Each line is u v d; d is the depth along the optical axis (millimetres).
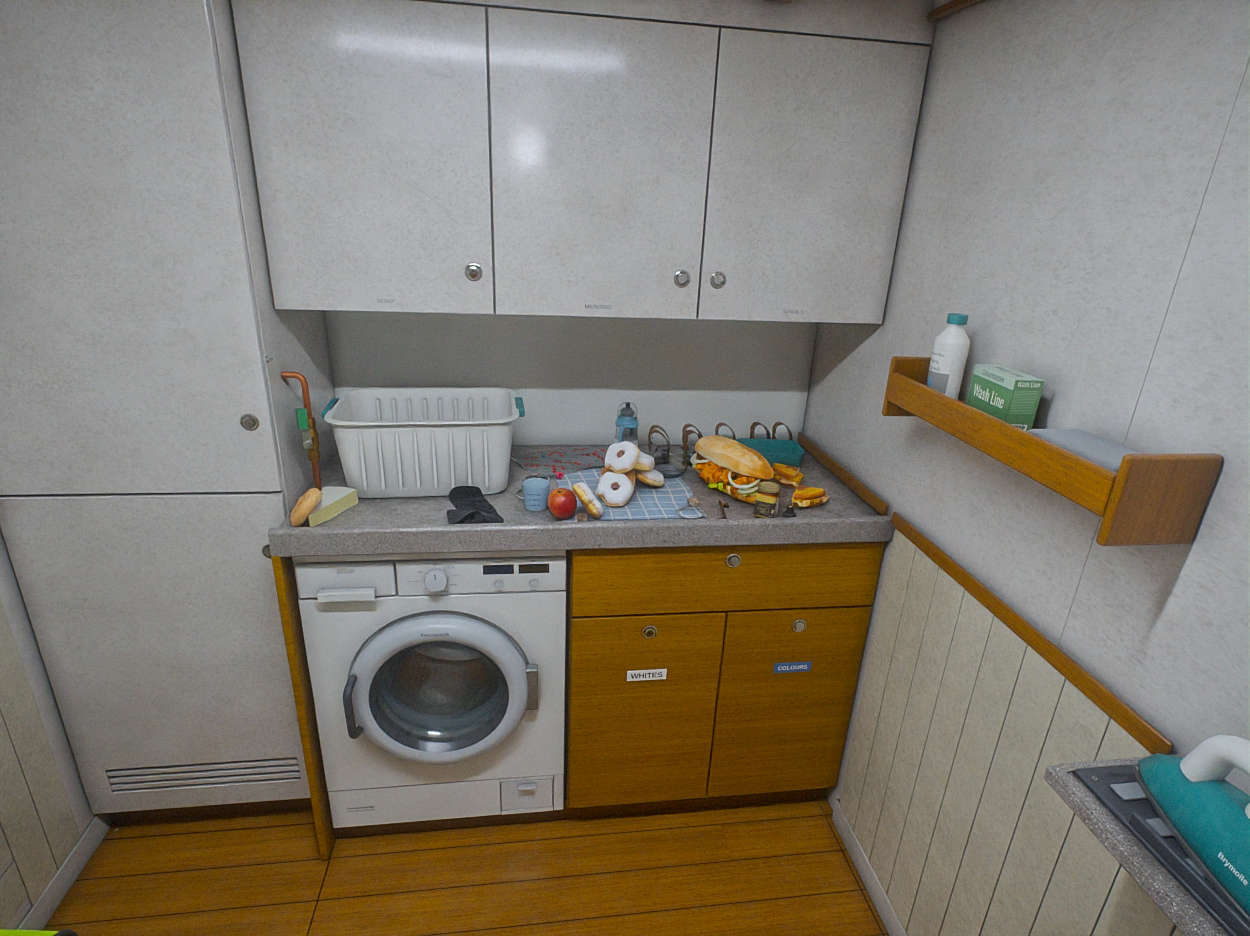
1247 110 831
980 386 1199
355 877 1733
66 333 1343
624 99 1419
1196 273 896
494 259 1499
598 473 1876
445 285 1503
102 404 1400
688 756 1839
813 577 1683
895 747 1623
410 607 1574
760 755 1874
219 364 1403
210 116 1245
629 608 1641
